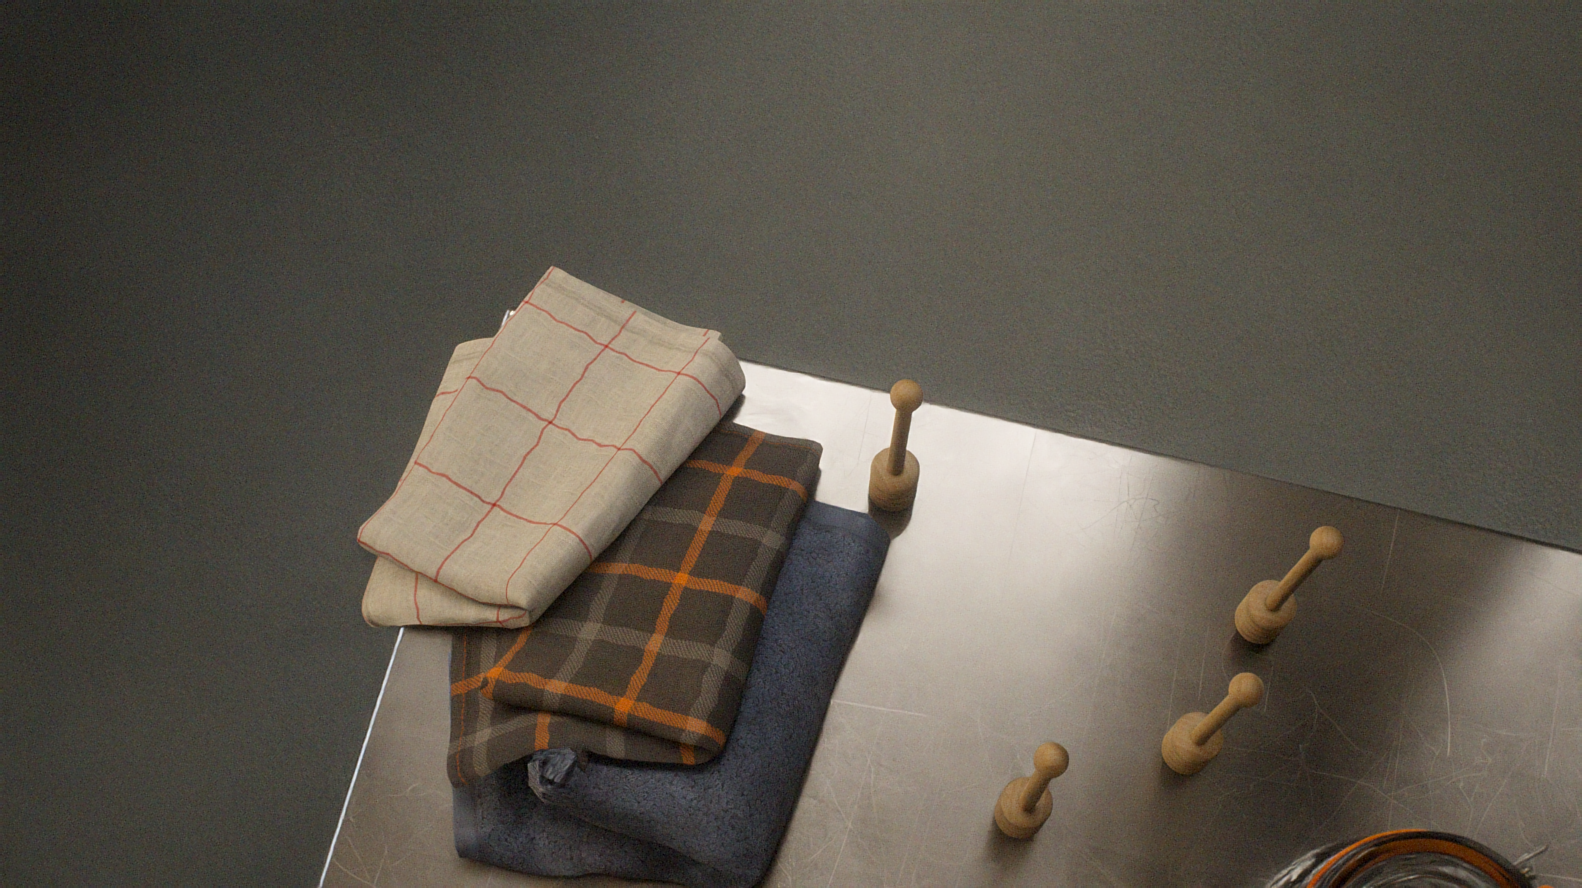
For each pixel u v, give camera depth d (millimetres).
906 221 1784
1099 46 1855
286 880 1561
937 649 737
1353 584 744
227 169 1820
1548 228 1772
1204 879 701
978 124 1823
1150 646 736
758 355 1735
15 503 1693
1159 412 1707
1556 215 1778
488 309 1757
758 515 723
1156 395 1713
